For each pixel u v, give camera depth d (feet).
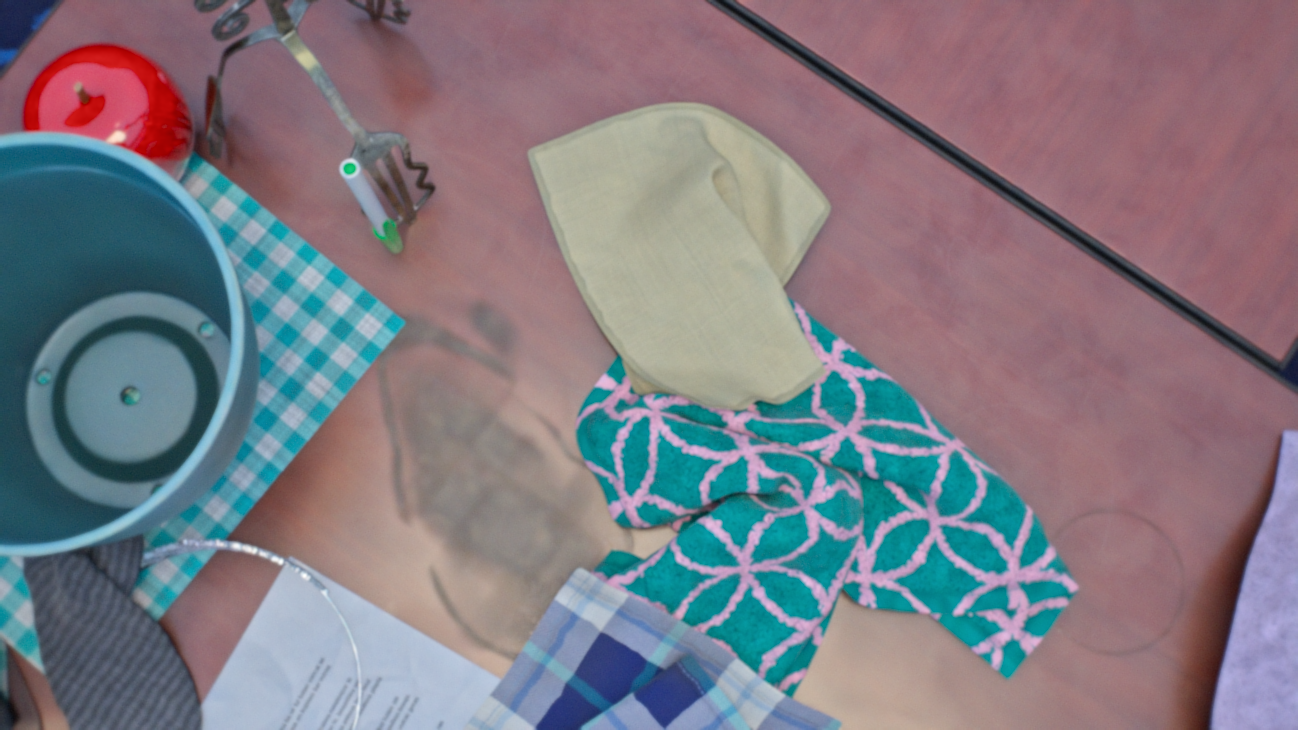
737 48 2.935
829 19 2.944
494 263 2.868
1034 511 2.785
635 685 2.695
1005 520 2.703
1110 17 2.942
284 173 2.899
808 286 2.857
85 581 2.623
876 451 2.663
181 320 2.836
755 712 2.686
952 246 2.868
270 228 2.875
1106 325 2.841
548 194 2.880
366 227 2.881
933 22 2.942
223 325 2.773
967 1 2.949
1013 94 2.917
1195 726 2.719
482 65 2.933
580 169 2.890
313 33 2.946
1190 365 2.828
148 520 2.364
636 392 2.783
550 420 2.818
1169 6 2.945
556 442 2.811
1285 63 2.924
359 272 2.866
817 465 2.602
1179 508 2.784
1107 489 2.790
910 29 2.940
